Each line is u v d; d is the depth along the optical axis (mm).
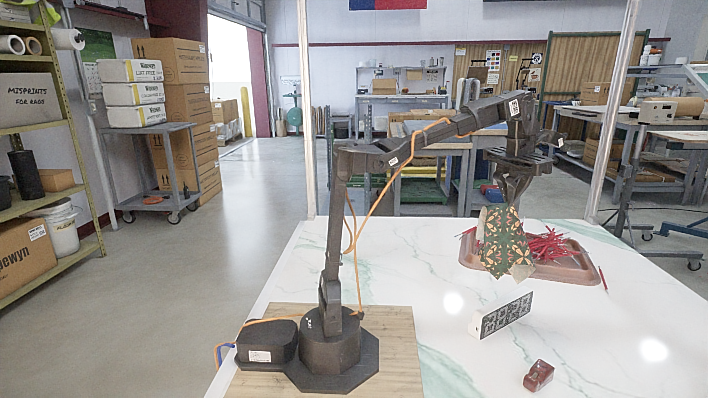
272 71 7938
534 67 7563
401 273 1126
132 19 3583
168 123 3471
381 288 1049
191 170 3796
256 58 7584
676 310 940
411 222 1506
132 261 2791
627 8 1260
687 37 6710
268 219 3566
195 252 2921
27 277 2280
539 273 1099
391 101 7278
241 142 7575
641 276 1096
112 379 1711
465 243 1302
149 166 4179
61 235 2571
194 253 2905
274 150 6754
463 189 2991
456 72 7686
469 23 7406
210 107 4155
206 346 1912
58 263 2521
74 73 3139
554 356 793
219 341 1947
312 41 7696
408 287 1052
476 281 1079
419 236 1378
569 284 1059
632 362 774
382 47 7649
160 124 3408
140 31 3997
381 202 3998
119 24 3674
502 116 695
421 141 664
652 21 7195
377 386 709
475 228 1319
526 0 7036
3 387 1673
